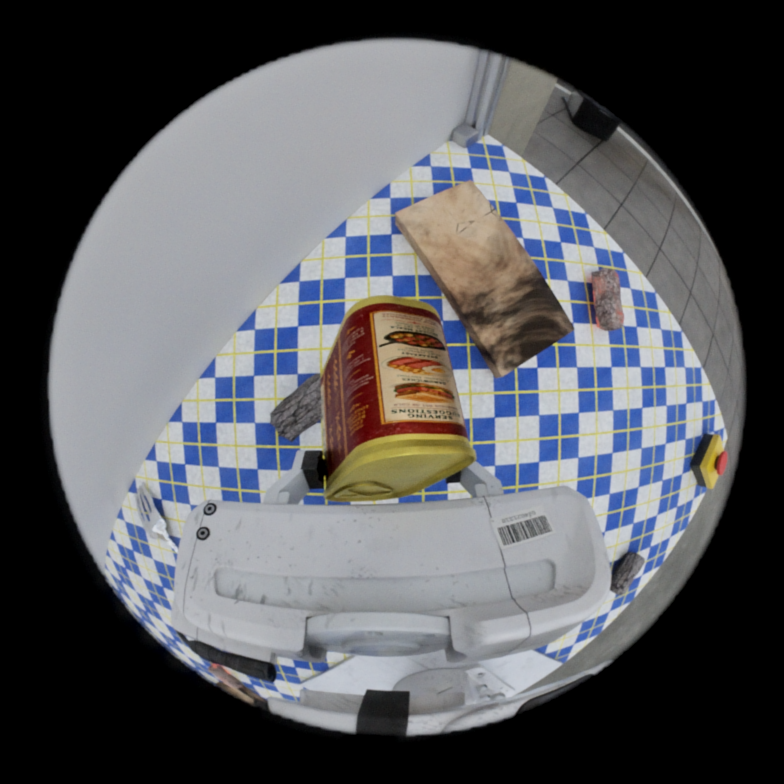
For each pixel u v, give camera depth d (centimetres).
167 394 35.2
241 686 35.4
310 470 18.2
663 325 39.5
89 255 12.5
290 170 25.0
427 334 16.3
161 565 38.7
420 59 19.6
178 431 39.5
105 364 21.6
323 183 30.4
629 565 35.1
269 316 40.0
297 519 14.3
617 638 113.0
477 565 12.0
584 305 39.7
